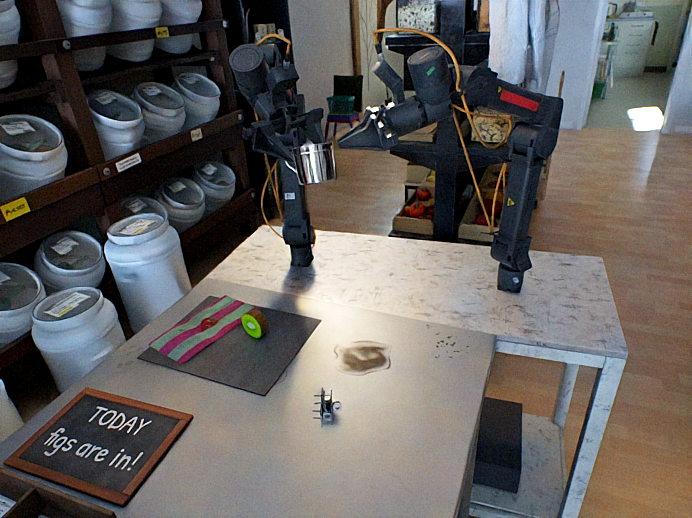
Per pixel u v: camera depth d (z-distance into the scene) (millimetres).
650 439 1730
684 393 1909
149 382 855
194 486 665
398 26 1610
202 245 2888
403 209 2056
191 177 2963
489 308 1100
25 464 704
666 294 2506
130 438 738
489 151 1622
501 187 2245
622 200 3589
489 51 1478
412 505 621
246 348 919
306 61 4911
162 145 2452
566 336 997
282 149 831
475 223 1838
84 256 2295
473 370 833
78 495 663
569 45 4989
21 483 637
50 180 1953
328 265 1320
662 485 1571
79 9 1946
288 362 876
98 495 652
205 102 2702
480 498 1341
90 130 2096
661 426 1777
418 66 751
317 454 699
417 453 691
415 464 675
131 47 2321
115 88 2854
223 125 2879
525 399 1934
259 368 866
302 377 843
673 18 7757
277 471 678
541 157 1014
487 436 1403
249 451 711
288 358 886
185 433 748
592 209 3481
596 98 6675
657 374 2009
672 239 3018
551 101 943
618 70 8002
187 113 2703
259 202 3589
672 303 2434
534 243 3081
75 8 1938
